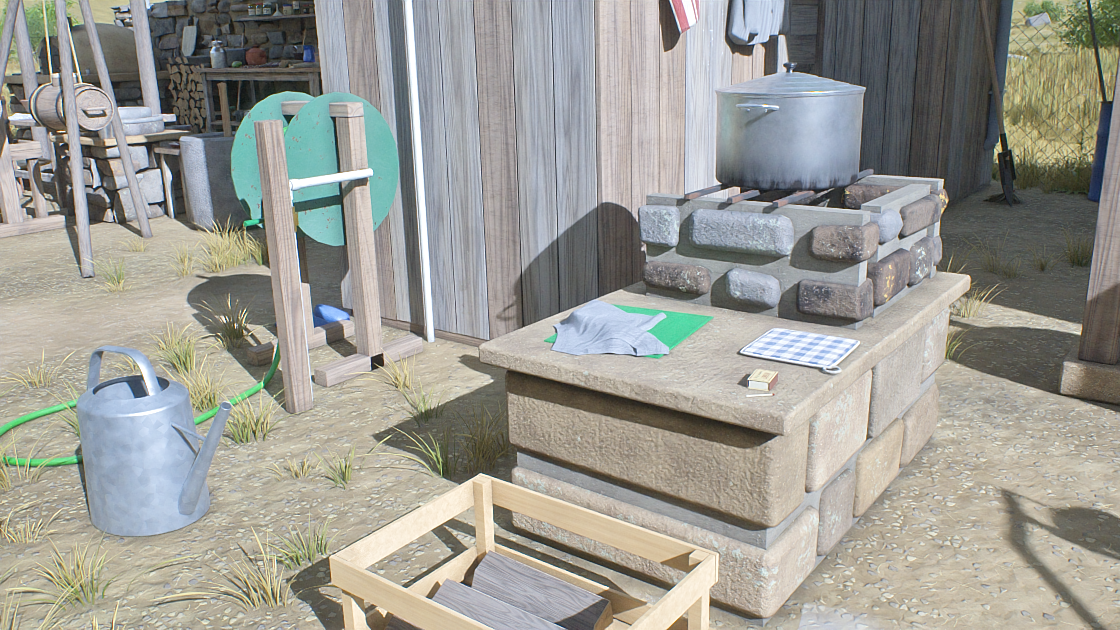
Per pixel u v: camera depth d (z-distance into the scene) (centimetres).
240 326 327.0
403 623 152.0
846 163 197.4
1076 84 1253.8
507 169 284.8
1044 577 172.1
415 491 211.8
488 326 305.9
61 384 286.9
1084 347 253.5
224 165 508.4
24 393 280.1
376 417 254.7
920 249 202.9
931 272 218.0
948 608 163.6
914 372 202.5
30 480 221.3
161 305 373.6
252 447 237.6
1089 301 250.1
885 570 175.7
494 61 277.9
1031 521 191.8
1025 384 265.9
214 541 192.5
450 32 285.8
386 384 279.4
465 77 286.4
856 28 523.2
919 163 519.8
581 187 269.4
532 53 268.8
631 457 166.5
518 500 169.1
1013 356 288.9
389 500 207.9
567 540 181.0
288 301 249.9
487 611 155.3
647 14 270.5
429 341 317.9
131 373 295.1
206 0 987.0
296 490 213.8
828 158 194.5
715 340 177.4
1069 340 302.4
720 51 308.0
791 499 155.8
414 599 136.4
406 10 288.3
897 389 193.6
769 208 186.3
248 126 278.8
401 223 319.4
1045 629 157.2
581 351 172.8
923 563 177.6
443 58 290.0
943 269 397.0
